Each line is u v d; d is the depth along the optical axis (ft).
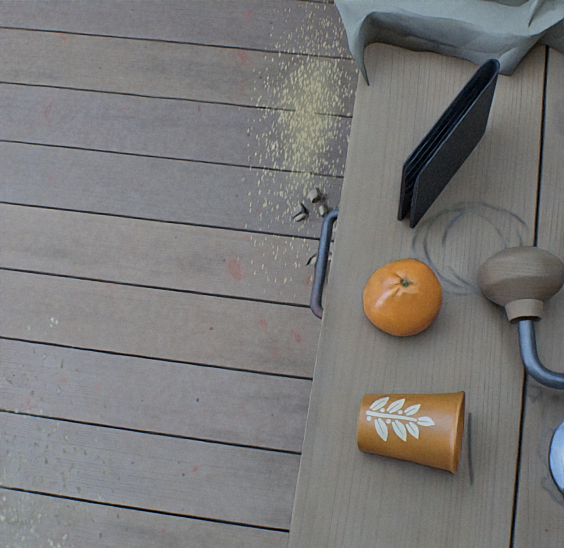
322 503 2.481
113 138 6.228
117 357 5.688
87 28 6.554
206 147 6.174
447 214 2.762
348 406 2.572
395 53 2.966
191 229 5.966
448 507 2.463
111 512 5.359
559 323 2.630
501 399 2.560
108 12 6.595
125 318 5.776
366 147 2.851
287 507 5.328
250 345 5.682
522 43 2.796
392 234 2.746
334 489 2.493
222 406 5.554
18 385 5.650
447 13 2.989
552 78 2.912
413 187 2.617
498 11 2.956
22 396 5.625
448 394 2.427
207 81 6.354
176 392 5.596
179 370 5.643
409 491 2.483
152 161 6.151
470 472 2.493
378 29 2.917
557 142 2.832
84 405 5.590
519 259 2.474
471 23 2.971
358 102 2.908
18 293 5.864
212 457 5.447
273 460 5.427
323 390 2.590
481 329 2.633
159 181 6.097
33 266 5.922
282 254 5.880
